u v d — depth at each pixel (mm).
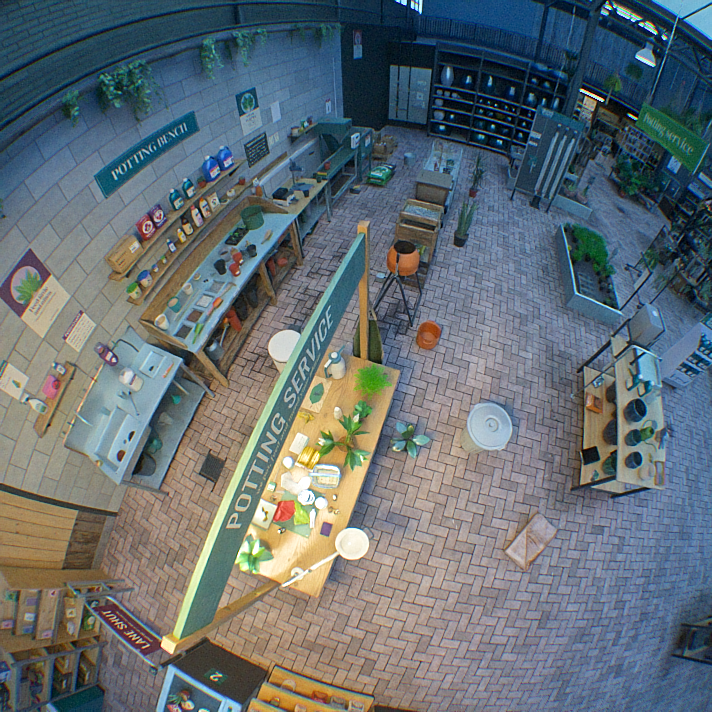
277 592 2287
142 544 2386
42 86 580
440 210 3630
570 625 1893
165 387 2411
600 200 6012
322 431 2030
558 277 4276
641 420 2180
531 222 5023
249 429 3115
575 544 2382
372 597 2286
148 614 1962
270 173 3728
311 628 2109
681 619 1409
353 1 3050
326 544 1788
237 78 2249
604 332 3749
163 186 2196
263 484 1045
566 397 3249
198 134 2262
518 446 2988
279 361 2758
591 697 1229
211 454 2963
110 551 2268
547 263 4428
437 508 2713
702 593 1484
